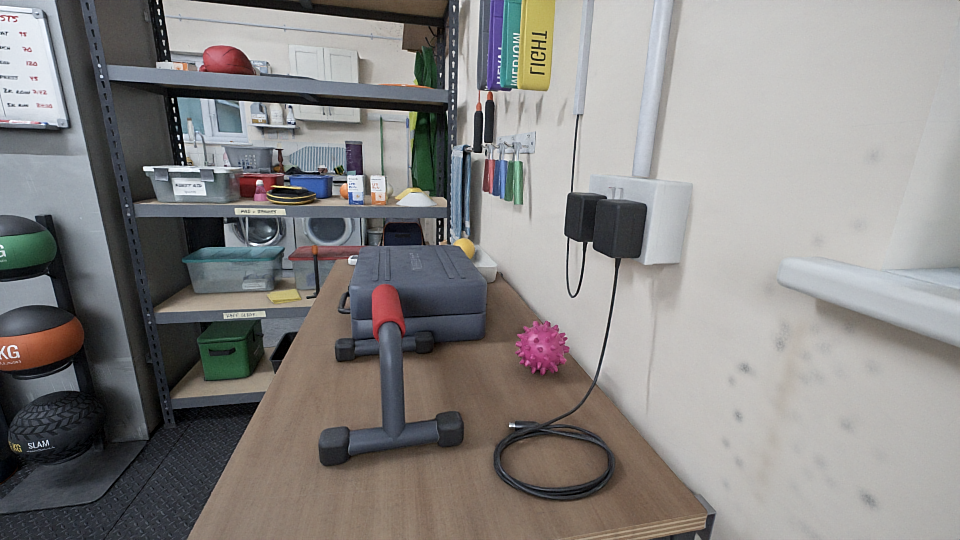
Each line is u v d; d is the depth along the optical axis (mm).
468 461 385
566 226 527
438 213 1695
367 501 336
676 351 437
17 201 1316
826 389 285
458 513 328
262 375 1861
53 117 1271
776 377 322
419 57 2096
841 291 240
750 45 339
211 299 1720
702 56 391
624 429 439
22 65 1222
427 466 377
